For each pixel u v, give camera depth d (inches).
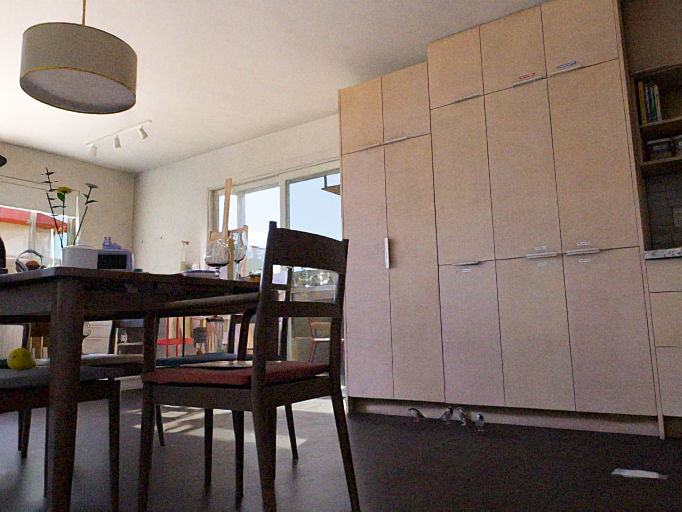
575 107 115.23
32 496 74.90
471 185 126.90
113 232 235.24
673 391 99.87
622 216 107.83
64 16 122.84
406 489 73.55
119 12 121.87
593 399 107.36
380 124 143.40
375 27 130.75
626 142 108.83
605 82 112.30
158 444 107.38
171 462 92.29
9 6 118.57
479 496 69.74
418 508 65.79
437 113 134.04
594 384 107.54
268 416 79.87
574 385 109.62
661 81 122.00
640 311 104.29
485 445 98.83
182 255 221.32
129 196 243.81
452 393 124.23
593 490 70.96
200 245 215.61
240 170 206.92
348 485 63.07
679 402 99.17
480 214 124.89
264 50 140.15
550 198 116.22
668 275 102.26
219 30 130.25
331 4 120.98
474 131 127.90
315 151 186.46
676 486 71.72
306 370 62.16
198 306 57.52
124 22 125.84
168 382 63.54
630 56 120.19
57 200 216.42
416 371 129.93
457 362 124.32
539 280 115.74
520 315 117.26
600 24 114.08
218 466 88.72
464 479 77.55
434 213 131.60
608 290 107.88
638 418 104.97
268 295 54.09
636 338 104.20
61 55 83.14
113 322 115.70
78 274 55.65
